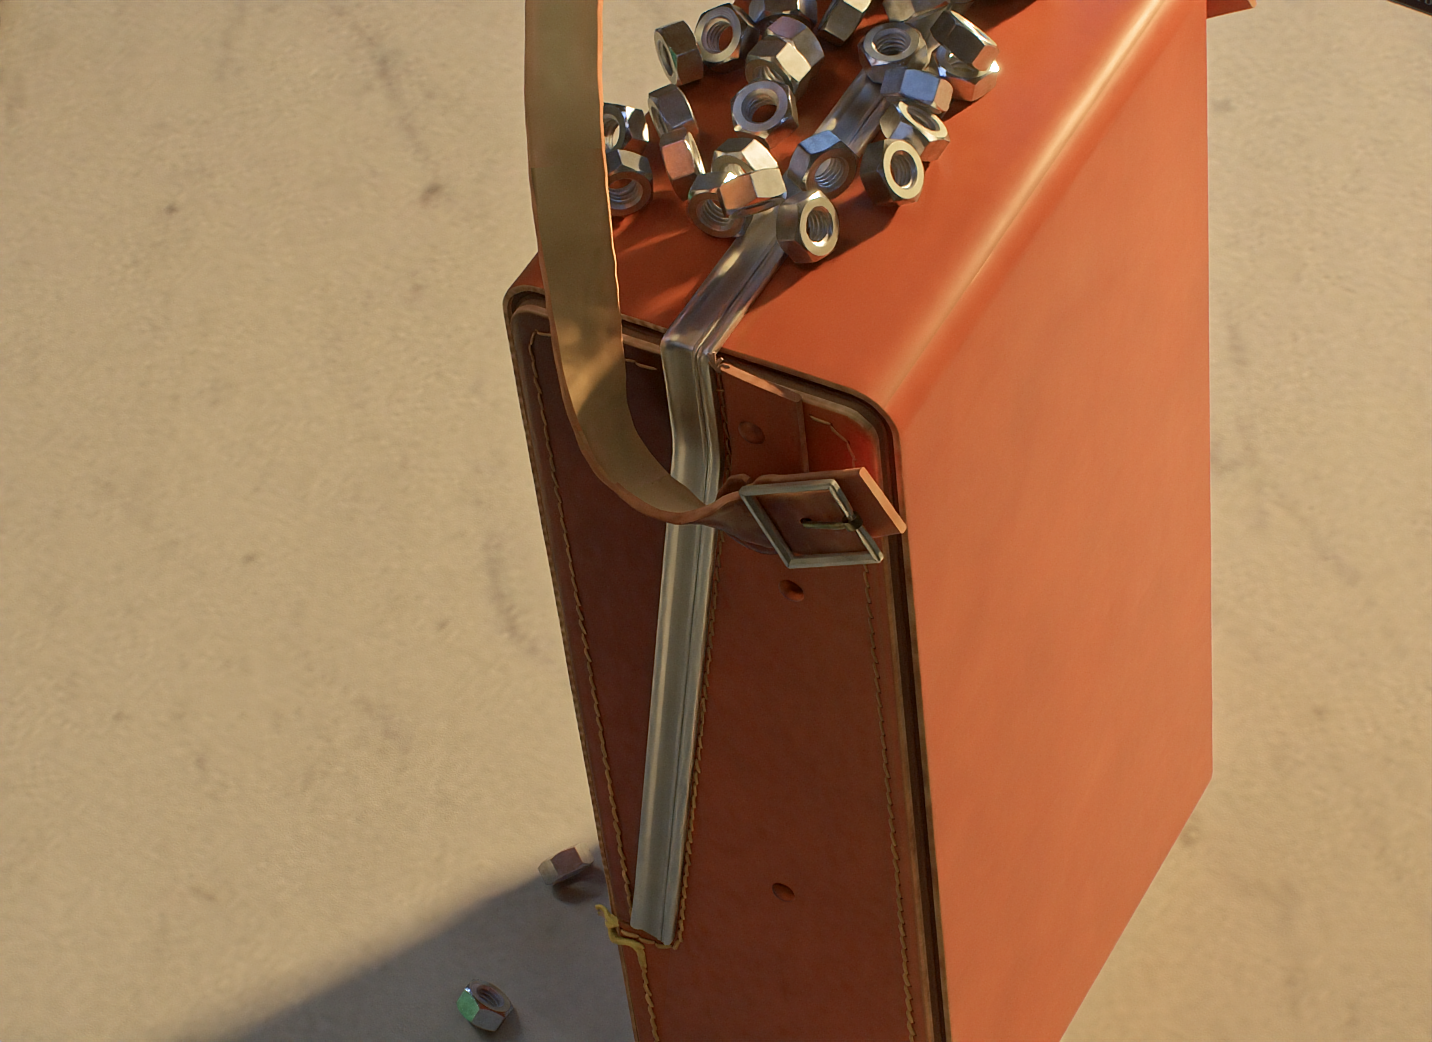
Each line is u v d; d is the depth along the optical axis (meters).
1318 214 1.277
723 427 0.856
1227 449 1.214
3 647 1.207
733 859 0.971
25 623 1.213
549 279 0.828
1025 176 0.871
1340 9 1.340
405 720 1.173
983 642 0.919
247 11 1.392
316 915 1.129
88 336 1.292
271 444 1.253
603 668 0.942
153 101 1.365
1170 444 0.997
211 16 1.392
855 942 0.970
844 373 0.835
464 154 1.333
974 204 0.865
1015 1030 1.029
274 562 1.220
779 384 0.841
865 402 0.835
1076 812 1.019
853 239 0.862
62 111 1.366
